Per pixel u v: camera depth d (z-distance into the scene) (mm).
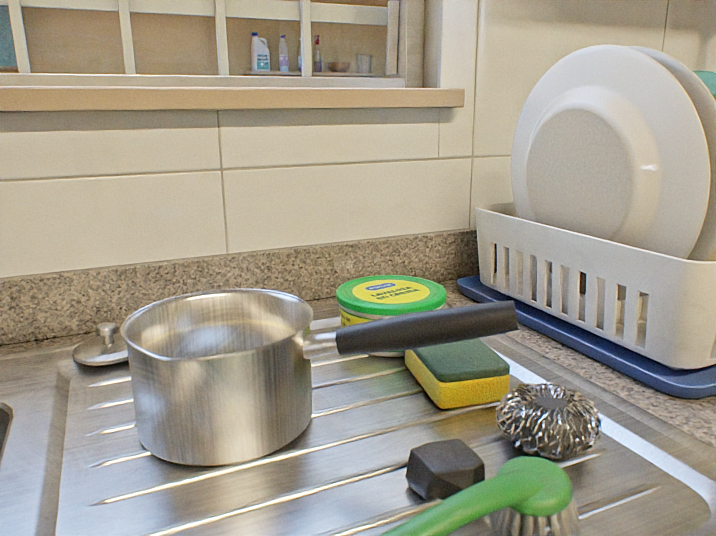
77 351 567
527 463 340
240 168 685
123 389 517
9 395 495
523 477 325
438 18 751
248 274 697
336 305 708
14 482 378
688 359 492
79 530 343
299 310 475
